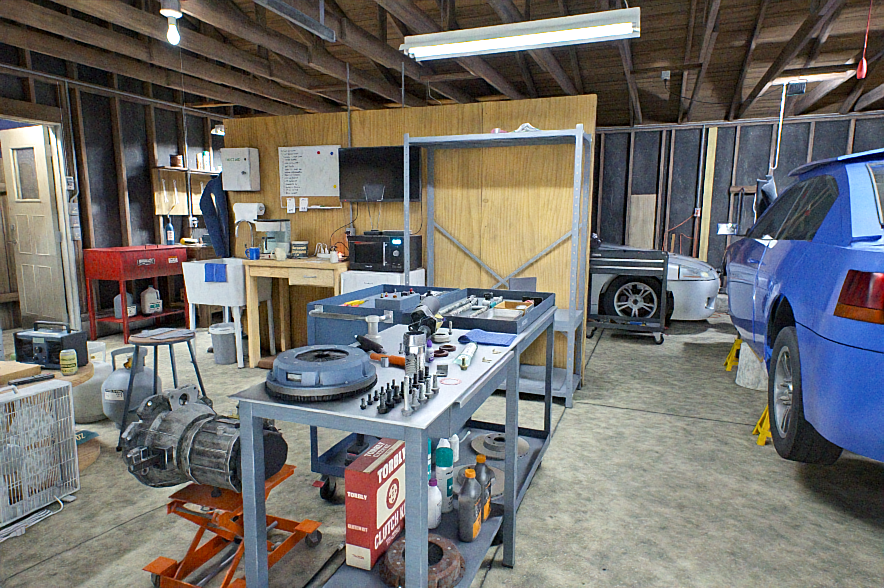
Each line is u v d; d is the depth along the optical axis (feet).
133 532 7.399
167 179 20.656
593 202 26.931
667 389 13.381
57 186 17.421
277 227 14.740
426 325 6.079
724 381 14.069
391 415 3.836
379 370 4.921
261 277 15.442
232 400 12.443
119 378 10.636
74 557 6.898
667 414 11.726
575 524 7.578
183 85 18.506
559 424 11.109
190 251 19.979
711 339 18.721
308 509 7.919
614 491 8.478
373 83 18.232
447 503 6.613
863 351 6.368
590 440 10.347
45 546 7.131
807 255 8.221
